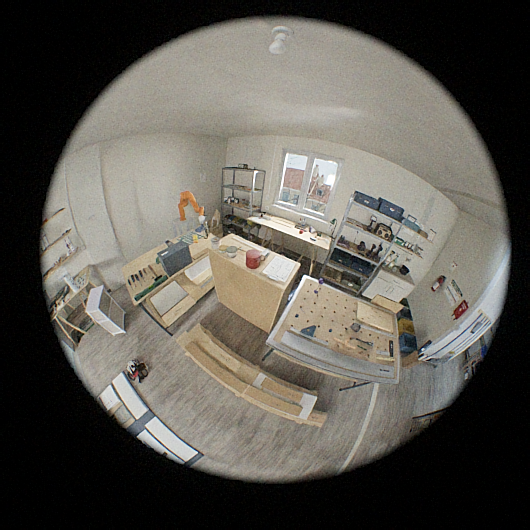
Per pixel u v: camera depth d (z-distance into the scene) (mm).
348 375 557
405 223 1502
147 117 532
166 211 2040
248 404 772
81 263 579
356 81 245
